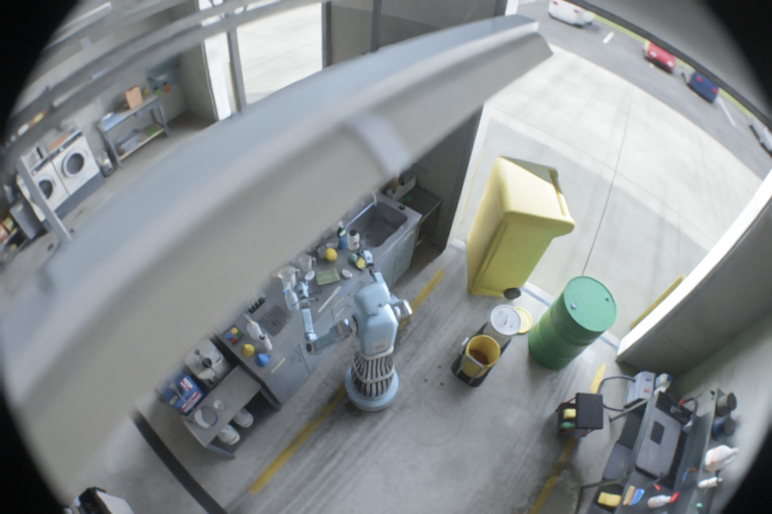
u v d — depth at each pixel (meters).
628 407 3.077
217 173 0.468
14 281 3.382
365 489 2.705
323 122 0.602
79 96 0.529
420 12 2.499
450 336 3.668
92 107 4.196
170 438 2.723
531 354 3.578
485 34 0.961
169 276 0.428
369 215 3.505
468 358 2.874
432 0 2.359
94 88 0.556
